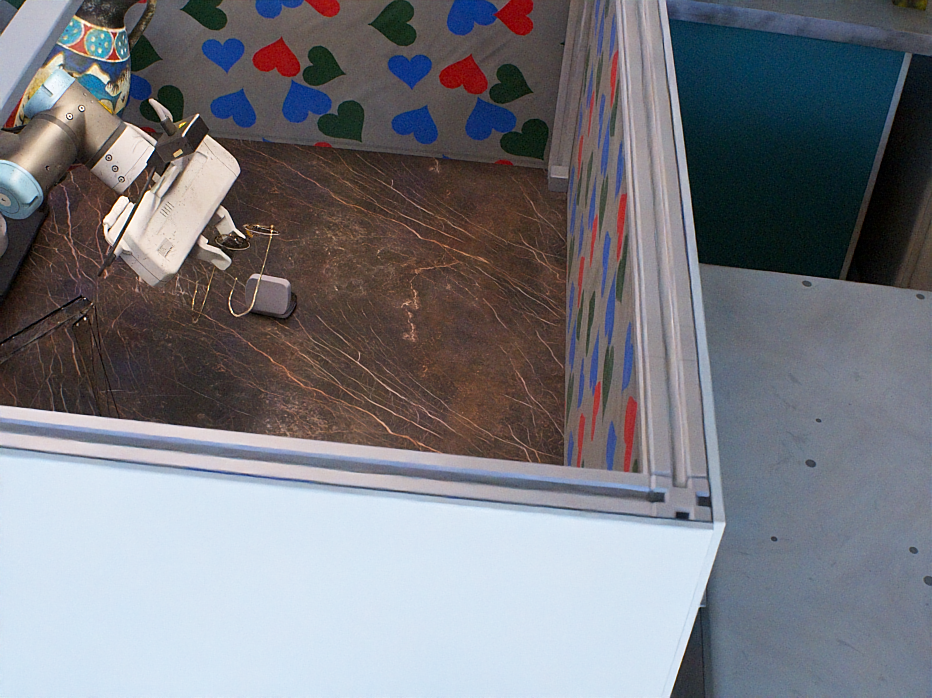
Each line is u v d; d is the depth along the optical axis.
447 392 1.645
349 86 1.960
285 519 0.666
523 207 1.949
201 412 1.586
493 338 1.727
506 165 2.029
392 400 1.627
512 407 1.634
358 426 1.589
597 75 1.635
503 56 1.911
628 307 1.097
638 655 0.719
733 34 2.345
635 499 0.673
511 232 1.901
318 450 0.673
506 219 1.924
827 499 1.473
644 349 0.752
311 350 1.683
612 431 1.121
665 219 0.852
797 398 1.595
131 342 1.669
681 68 2.399
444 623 0.711
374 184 1.965
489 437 1.592
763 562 1.397
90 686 0.777
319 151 2.020
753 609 1.349
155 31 1.917
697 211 2.598
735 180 2.545
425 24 1.886
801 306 1.730
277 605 0.712
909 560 1.412
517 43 1.896
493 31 1.886
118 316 1.704
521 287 1.809
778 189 2.549
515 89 1.945
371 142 2.021
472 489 0.661
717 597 1.360
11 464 0.656
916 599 1.371
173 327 1.696
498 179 1.999
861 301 1.749
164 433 0.673
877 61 2.351
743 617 1.340
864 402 1.599
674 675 0.739
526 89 1.944
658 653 0.717
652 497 0.674
